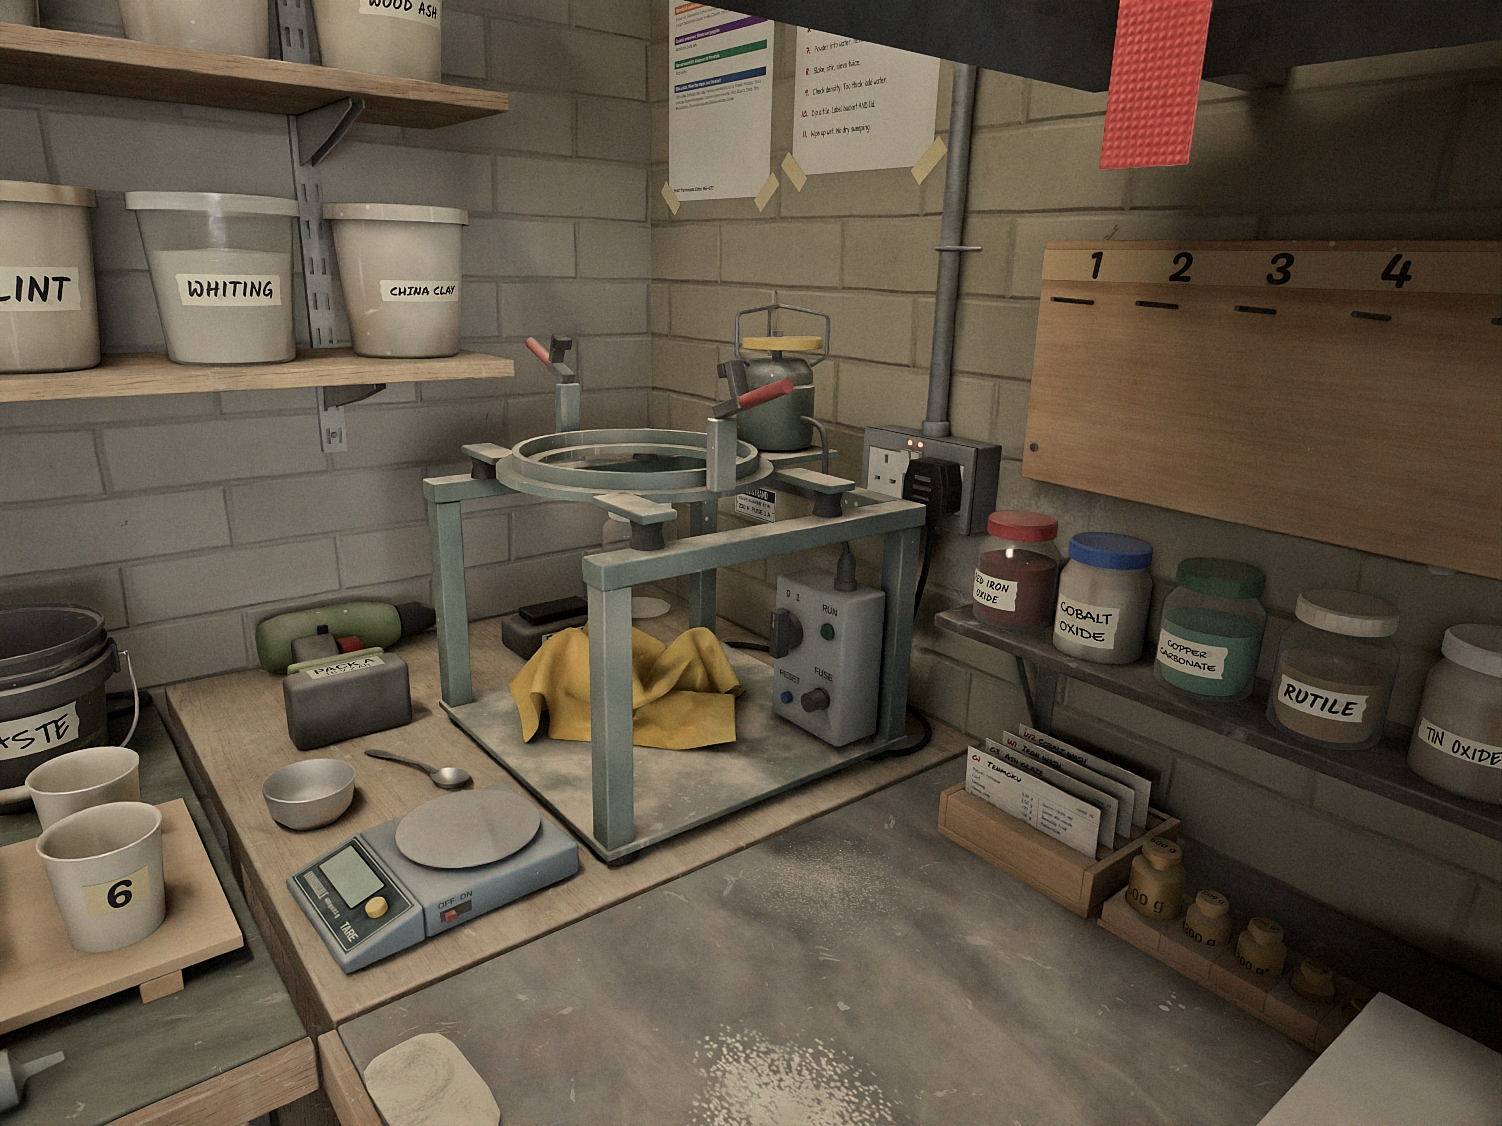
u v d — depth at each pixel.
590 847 0.817
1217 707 0.719
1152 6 0.238
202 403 1.054
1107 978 0.681
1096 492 0.846
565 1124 0.554
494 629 1.291
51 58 0.754
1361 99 0.661
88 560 1.024
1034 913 0.748
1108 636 0.781
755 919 0.732
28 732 0.823
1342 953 0.713
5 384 0.769
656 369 1.389
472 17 1.129
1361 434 0.676
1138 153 0.246
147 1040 0.605
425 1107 0.551
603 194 1.286
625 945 0.701
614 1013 0.637
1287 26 0.603
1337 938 0.729
